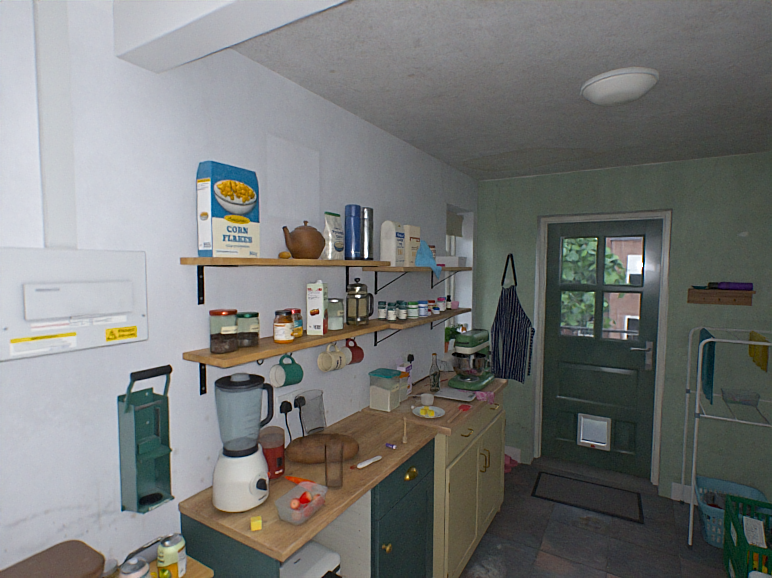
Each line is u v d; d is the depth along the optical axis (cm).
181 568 112.7
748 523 222.9
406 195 253.9
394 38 136.6
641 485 319.5
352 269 209.2
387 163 233.7
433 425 199.1
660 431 316.1
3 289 86.4
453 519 207.0
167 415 120.7
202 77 134.7
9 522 97.1
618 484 321.8
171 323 129.0
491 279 361.4
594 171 316.9
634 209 305.1
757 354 249.3
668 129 225.0
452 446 204.8
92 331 100.8
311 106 179.0
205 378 139.3
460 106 194.3
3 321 86.6
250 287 154.7
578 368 350.4
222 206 127.0
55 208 100.1
